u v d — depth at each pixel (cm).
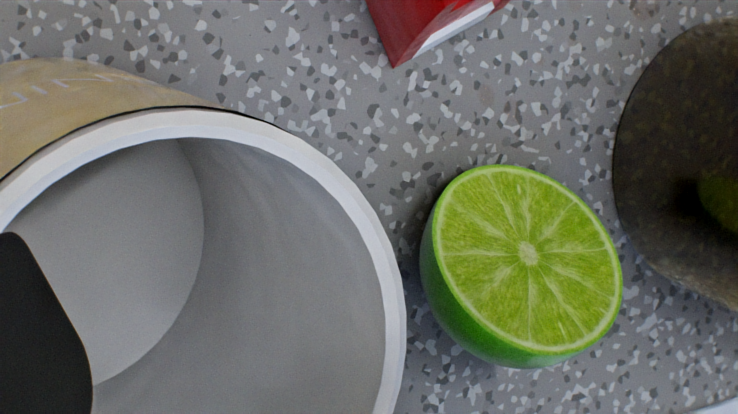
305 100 31.9
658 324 38.2
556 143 35.4
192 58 30.5
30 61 27.6
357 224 22.3
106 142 20.0
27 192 19.6
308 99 32.0
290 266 26.4
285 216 25.8
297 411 25.1
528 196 33.5
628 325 37.7
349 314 24.2
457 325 31.4
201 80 30.7
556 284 32.3
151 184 29.9
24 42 28.7
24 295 12.1
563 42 34.9
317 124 32.2
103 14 29.4
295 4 31.3
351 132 32.6
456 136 34.0
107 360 30.2
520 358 31.3
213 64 30.7
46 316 12.5
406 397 34.9
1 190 19.6
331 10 31.8
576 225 33.6
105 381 30.2
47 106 22.4
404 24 30.5
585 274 32.8
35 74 25.7
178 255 30.5
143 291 30.3
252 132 21.0
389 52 32.3
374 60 32.5
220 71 30.8
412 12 29.9
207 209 30.3
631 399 38.3
